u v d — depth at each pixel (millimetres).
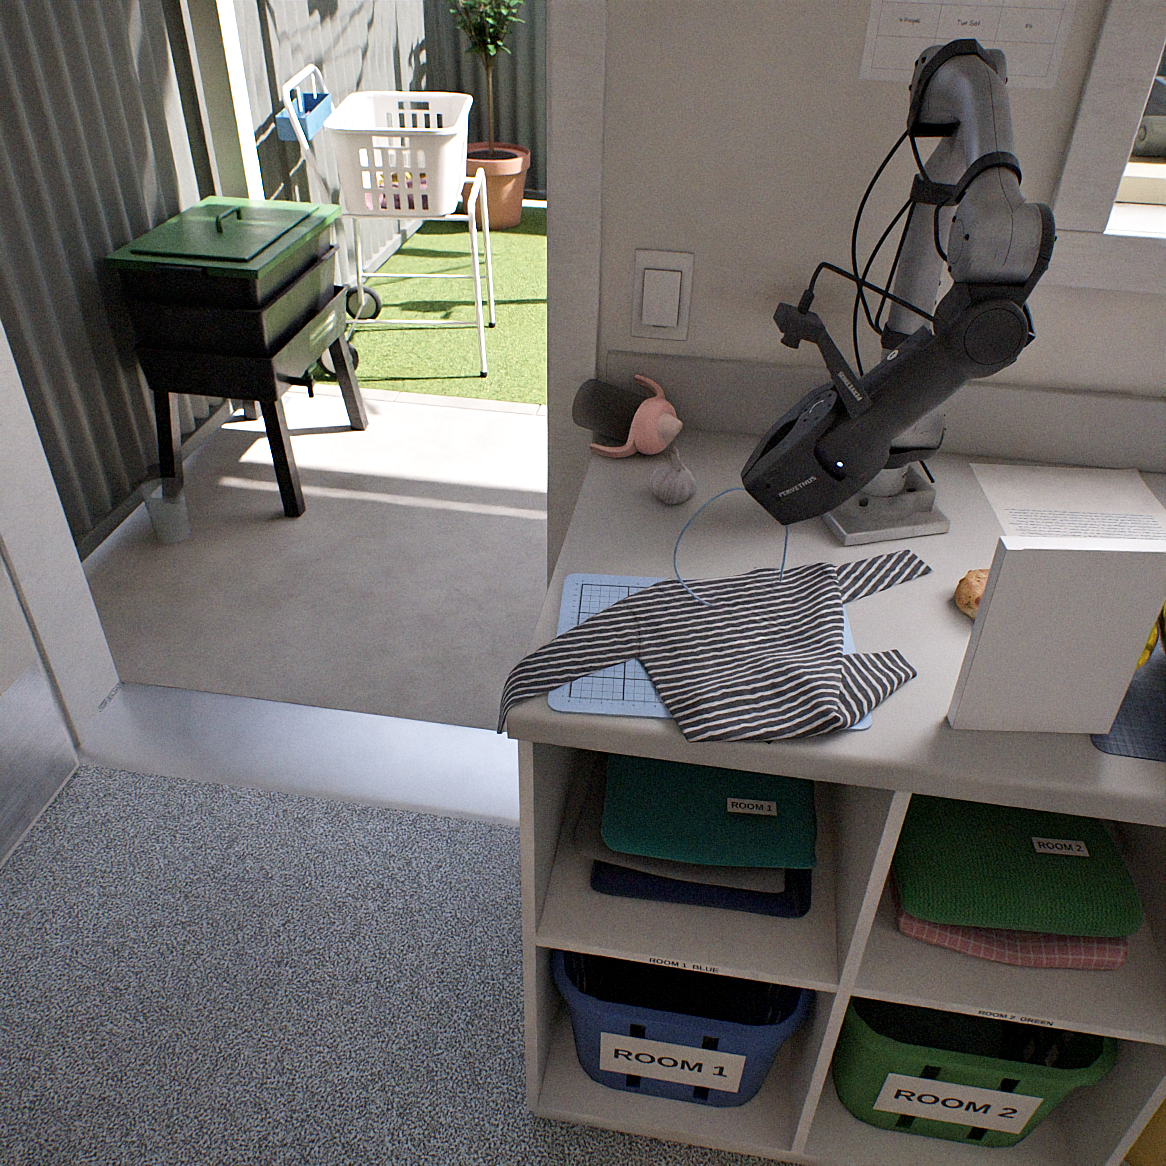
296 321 2781
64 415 2509
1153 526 1219
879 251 1242
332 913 1806
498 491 3004
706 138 1201
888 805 985
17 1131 1491
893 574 1124
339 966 1721
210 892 1837
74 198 2424
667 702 942
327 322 2937
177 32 2774
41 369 2376
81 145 2427
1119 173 1134
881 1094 1335
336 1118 1515
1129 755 904
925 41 1107
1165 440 1299
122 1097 1534
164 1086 1549
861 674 975
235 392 2684
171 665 2340
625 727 923
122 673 2314
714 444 1367
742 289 1297
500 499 2968
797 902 1204
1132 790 872
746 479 968
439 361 3755
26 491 1915
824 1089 1449
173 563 2670
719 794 1279
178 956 1730
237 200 2894
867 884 1046
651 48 1155
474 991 1689
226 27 2779
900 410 899
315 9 3583
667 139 1209
